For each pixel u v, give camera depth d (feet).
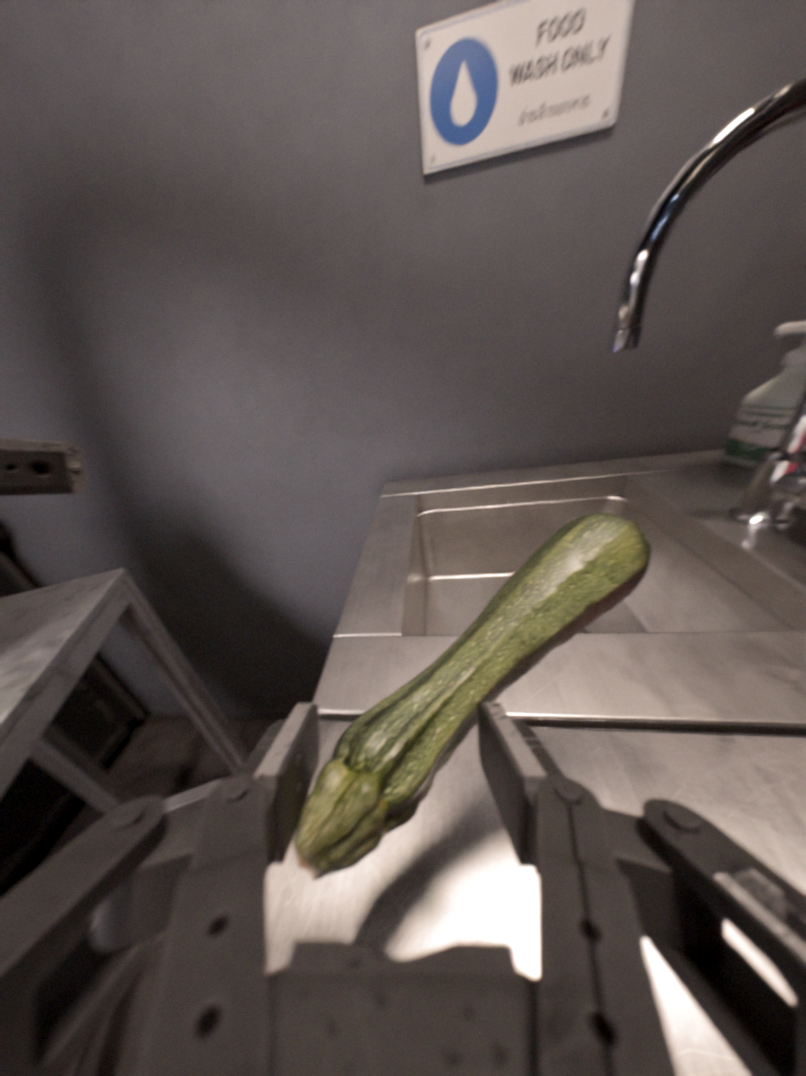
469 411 1.994
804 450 1.123
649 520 1.649
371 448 2.180
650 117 1.346
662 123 1.350
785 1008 0.169
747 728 0.686
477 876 0.542
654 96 1.318
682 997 0.423
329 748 0.755
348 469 2.275
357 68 1.365
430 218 1.573
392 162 1.492
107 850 0.192
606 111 1.340
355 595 1.232
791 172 1.379
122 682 4.041
